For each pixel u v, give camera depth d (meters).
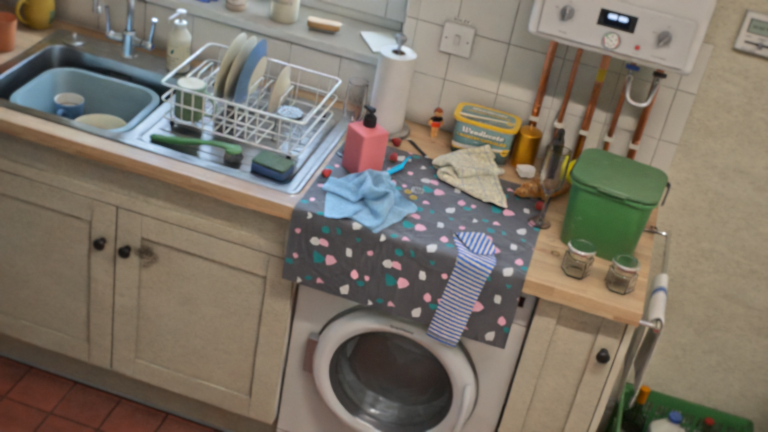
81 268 2.945
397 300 2.623
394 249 2.555
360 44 3.047
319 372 2.852
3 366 3.254
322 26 3.048
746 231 2.960
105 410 3.172
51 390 3.204
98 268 2.916
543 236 2.668
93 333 3.044
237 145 2.722
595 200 2.546
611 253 2.604
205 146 2.767
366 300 2.653
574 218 2.595
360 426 2.909
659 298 2.646
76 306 3.022
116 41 3.187
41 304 3.057
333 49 3.021
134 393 3.212
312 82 3.107
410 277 2.581
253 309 2.843
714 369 3.207
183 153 2.707
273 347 2.878
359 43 3.052
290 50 3.078
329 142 2.882
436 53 2.953
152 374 3.058
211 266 2.811
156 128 2.802
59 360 3.233
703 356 3.196
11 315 3.114
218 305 2.870
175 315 2.932
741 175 2.884
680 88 2.807
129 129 2.841
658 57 2.484
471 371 2.743
